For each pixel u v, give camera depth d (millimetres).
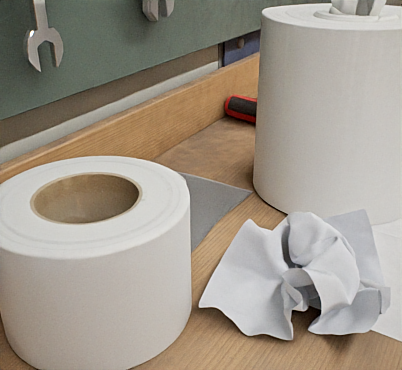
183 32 673
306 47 469
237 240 444
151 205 358
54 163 423
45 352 345
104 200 416
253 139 760
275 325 394
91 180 407
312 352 373
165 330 367
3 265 323
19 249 310
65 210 409
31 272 312
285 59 492
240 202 581
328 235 441
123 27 565
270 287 440
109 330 336
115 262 313
